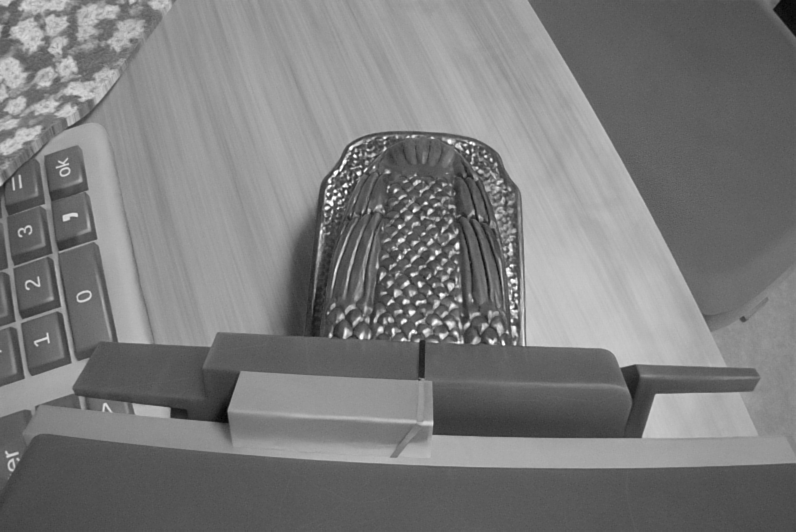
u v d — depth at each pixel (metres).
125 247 0.240
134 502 0.062
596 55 0.658
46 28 0.282
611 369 0.075
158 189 0.264
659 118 0.642
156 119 0.276
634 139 0.623
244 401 0.069
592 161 0.296
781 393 1.076
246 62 0.292
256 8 0.304
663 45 0.685
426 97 0.296
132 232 0.256
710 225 0.596
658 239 0.286
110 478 0.064
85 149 0.252
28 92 0.267
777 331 1.120
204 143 0.274
